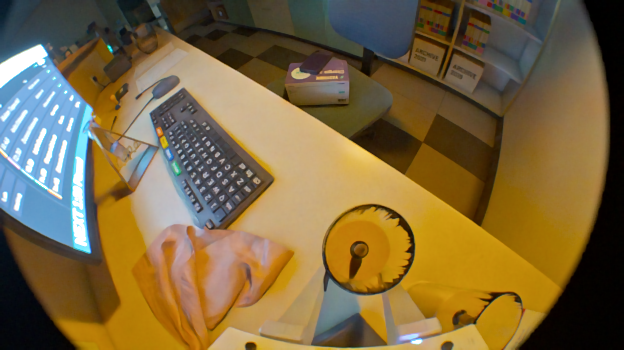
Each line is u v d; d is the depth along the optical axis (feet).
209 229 0.753
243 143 1.130
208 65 1.887
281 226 0.795
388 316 0.243
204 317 0.512
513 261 0.364
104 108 2.133
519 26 1.606
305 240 0.738
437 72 3.905
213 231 0.739
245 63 6.468
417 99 4.084
